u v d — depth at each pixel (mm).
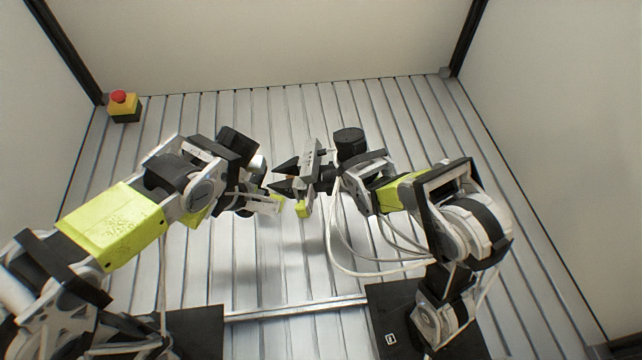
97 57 956
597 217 682
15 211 705
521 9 828
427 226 423
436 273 483
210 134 991
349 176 587
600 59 640
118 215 357
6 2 740
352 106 1067
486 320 705
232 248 790
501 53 917
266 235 809
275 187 671
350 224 828
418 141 987
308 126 1017
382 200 531
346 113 1049
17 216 709
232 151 473
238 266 764
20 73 759
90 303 331
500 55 922
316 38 1001
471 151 967
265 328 690
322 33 990
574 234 742
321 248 791
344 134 617
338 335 684
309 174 603
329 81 1132
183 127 1006
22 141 744
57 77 886
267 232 813
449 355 634
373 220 836
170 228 816
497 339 684
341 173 602
